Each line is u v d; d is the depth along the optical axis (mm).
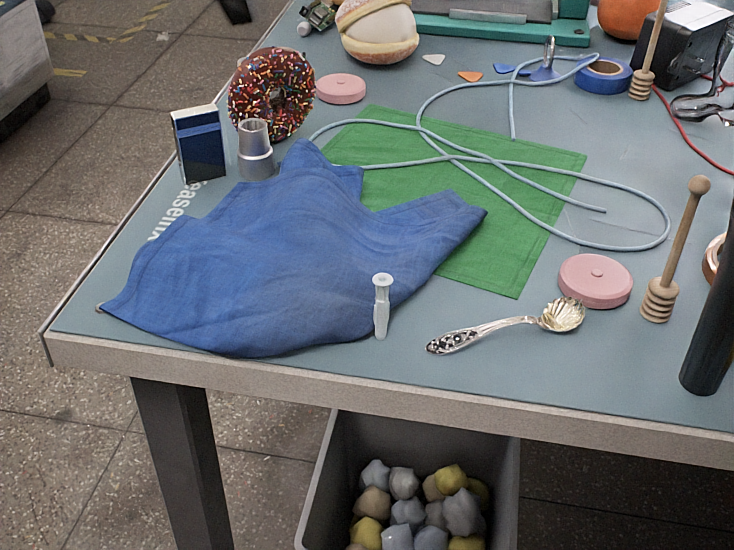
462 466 1093
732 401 449
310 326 466
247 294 485
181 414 547
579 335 491
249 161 618
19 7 2143
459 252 556
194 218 551
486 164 654
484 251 557
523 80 789
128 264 541
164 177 632
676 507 1262
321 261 505
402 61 822
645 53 772
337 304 475
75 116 2297
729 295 402
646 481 1301
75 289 523
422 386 456
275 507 1250
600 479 1303
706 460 445
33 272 1715
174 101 2384
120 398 1428
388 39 774
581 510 1254
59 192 1972
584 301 508
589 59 791
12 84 2157
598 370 467
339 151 667
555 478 1303
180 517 641
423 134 686
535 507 1258
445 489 1025
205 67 2585
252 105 636
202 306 484
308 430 1376
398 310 507
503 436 1042
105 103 2366
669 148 682
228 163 651
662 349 482
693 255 559
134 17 2932
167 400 540
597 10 871
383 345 481
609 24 853
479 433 1048
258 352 463
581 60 788
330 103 741
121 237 566
